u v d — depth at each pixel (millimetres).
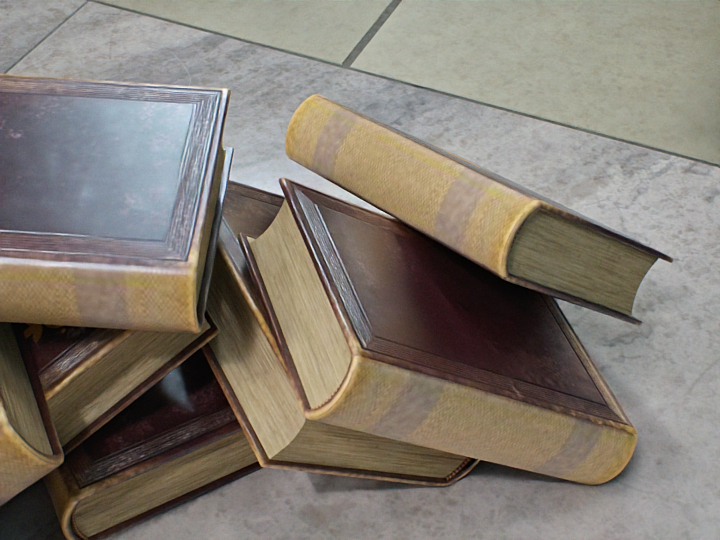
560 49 889
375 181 611
